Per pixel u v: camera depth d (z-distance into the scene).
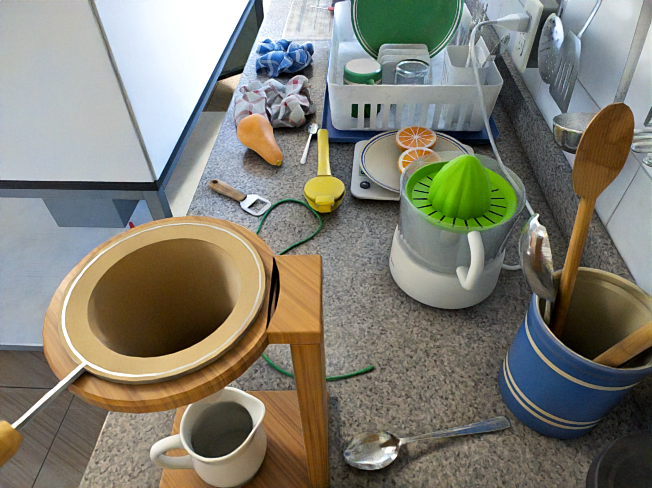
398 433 0.496
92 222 1.712
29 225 1.749
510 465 0.470
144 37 0.810
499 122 0.938
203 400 0.325
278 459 0.464
